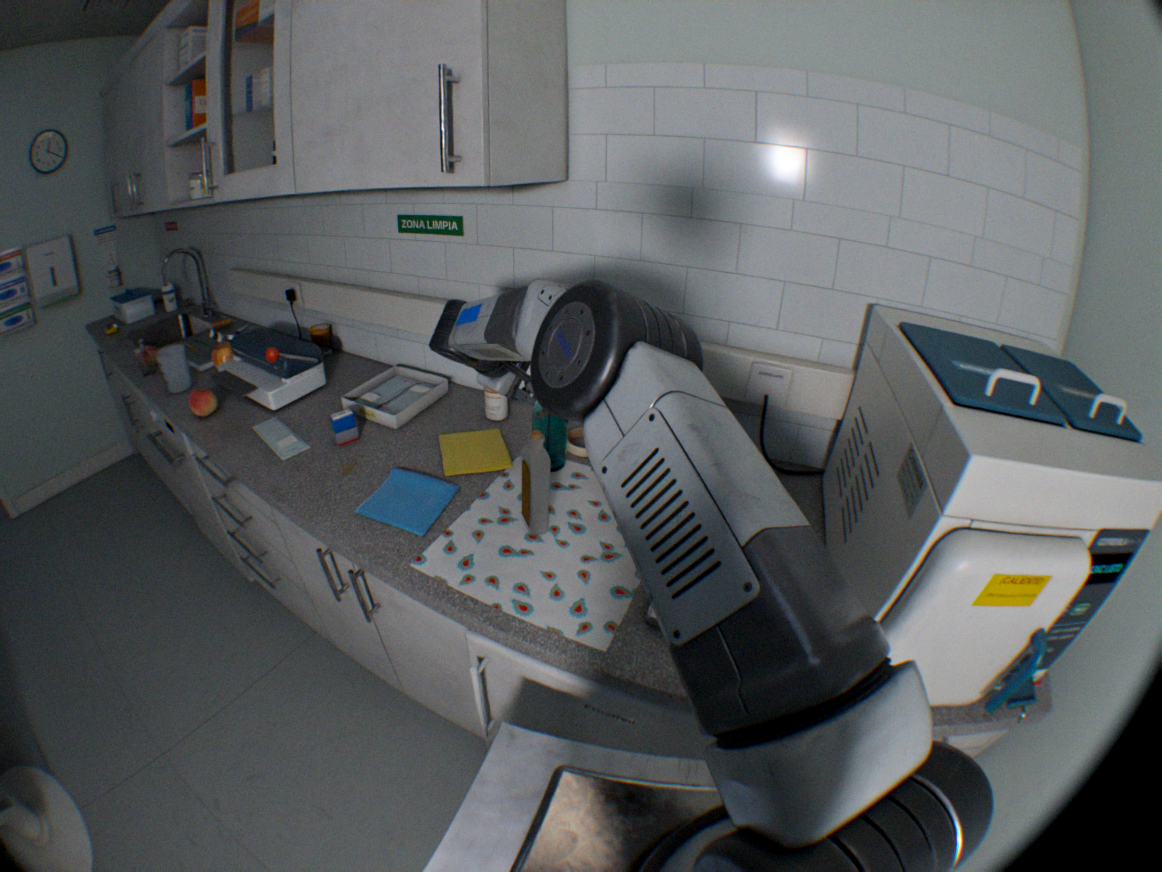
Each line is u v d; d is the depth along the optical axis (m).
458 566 0.677
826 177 0.677
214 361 1.307
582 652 0.519
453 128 0.674
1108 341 0.285
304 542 0.912
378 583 0.783
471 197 1.075
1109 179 0.243
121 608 1.207
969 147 0.492
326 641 1.318
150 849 0.326
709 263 0.849
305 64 0.787
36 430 1.627
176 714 0.868
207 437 0.992
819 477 0.813
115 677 0.897
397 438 1.032
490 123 0.662
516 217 1.033
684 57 0.740
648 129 0.821
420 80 0.673
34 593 1.056
